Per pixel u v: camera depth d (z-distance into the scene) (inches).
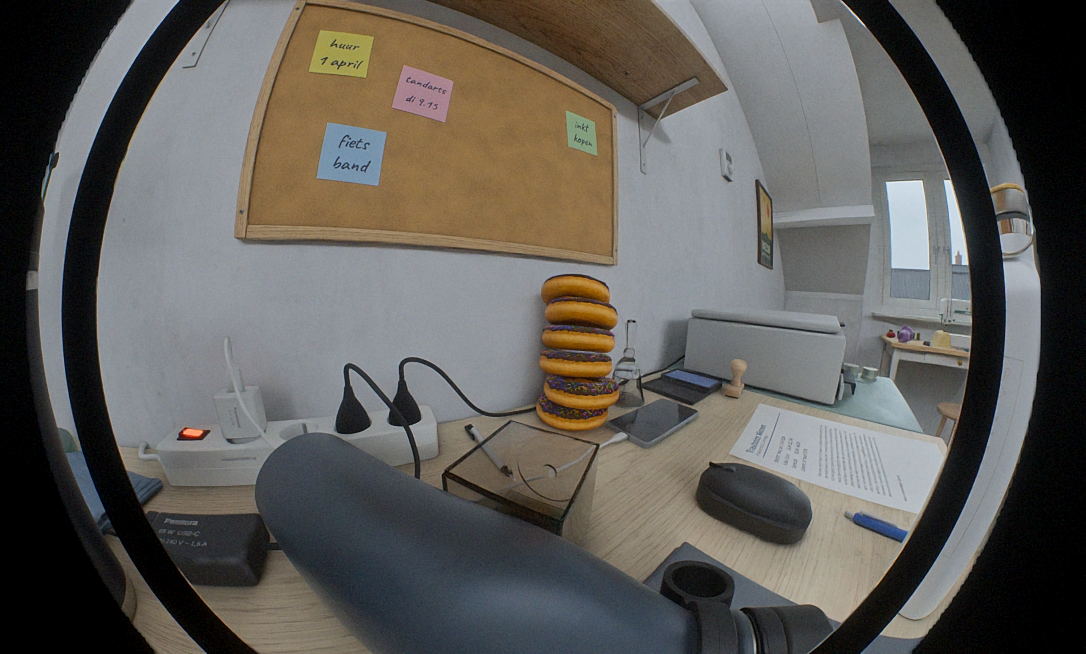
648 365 25.03
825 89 26.27
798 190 44.73
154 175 5.32
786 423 11.70
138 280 5.52
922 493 3.59
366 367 12.08
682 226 26.61
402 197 11.87
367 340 12.03
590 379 14.52
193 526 3.00
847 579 2.85
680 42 13.07
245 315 8.82
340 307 11.22
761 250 44.40
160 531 2.19
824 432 9.99
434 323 13.82
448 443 11.22
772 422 12.09
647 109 21.53
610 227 19.72
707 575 3.33
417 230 12.47
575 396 11.88
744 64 33.03
